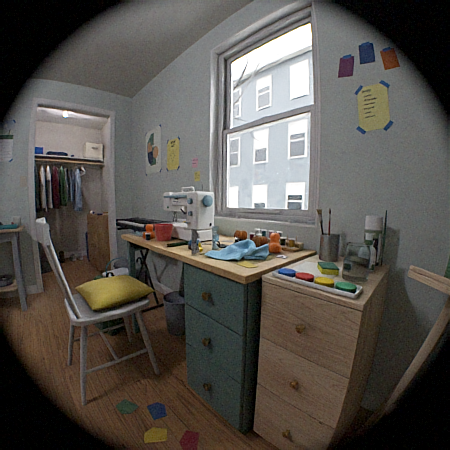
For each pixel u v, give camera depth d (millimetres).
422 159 729
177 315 1521
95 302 958
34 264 2067
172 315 1523
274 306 683
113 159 2571
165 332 1593
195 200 1182
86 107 2280
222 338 790
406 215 788
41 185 2858
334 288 592
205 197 1189
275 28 1217
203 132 1646
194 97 1701
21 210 1958
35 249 2072
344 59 886
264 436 742
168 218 2119
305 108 1142
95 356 1264
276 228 1236
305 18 1099
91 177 3787
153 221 1936
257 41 1355
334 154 977
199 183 1724
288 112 1218
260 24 1227
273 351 695
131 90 2439
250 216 1465
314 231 1076
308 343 603
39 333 1411
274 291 679
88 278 2652
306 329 606
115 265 2571
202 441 779
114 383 1065
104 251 2835
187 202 1209
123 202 2726
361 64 840
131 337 1436
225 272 735
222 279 767
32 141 1951
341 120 938
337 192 982
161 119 2105
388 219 837
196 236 914
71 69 1858
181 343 1468
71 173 3373
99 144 3558
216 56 1554
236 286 718
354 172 921
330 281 600
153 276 2461
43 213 3294
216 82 1582
